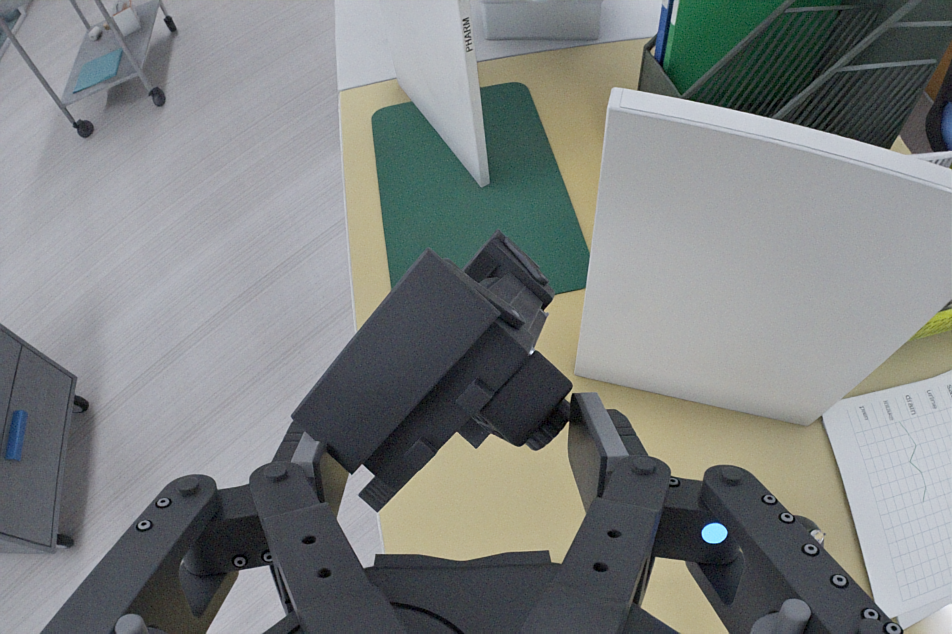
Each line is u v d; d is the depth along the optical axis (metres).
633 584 0.083
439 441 0.132
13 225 1.995
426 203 0.655
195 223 1.876
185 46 2.434
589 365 0.520
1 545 1.135
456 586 0.091
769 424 0.510
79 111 2.305
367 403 0.130
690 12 0.556
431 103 0.665
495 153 0.684
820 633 0.077
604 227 0.347
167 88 2.282
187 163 2.026
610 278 0.392
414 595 0.089
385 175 0.681
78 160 2.128
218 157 2.021
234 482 1.445
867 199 0.259
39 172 2.132
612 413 0.158
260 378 1.582
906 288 0.303
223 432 1.513
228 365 1.608
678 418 0.521
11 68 2.660
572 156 0.677
